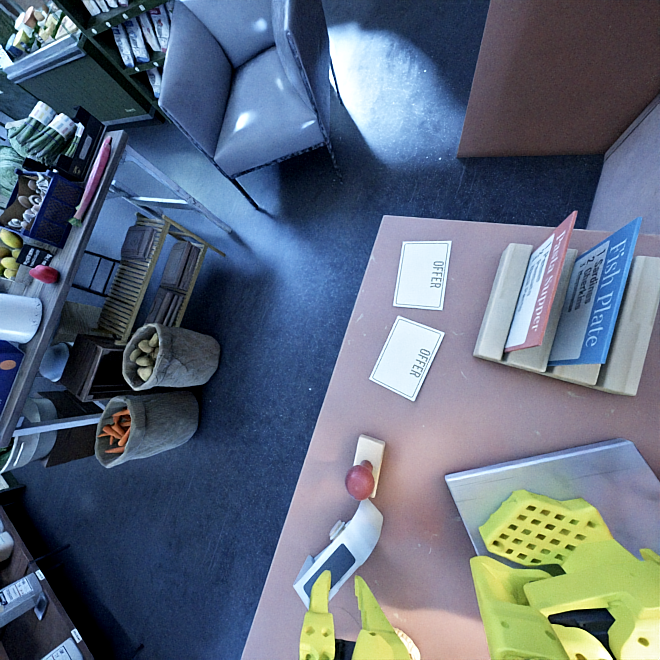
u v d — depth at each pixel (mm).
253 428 1402
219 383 1551
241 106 1179
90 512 1785
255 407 1422
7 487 2102
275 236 1591
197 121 1147
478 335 244
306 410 1301
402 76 1443
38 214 971
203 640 1291
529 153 1103
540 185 1078
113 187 1651
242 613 1239
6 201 1173
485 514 210
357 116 1514
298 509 282
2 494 2024
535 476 202
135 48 1736
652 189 700
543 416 216
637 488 180
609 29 698
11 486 2146
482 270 255
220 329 1627
